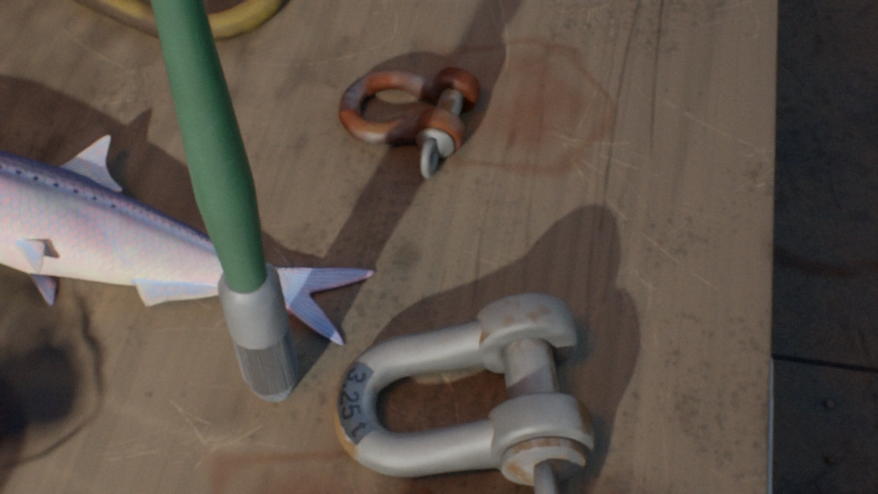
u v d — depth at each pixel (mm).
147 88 555
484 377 455
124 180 520
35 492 429
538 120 537
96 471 434
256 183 518
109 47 573
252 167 523
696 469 429
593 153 524
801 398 1422
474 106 534
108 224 475
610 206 505
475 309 474
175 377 458
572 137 530
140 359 463
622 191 510
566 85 551
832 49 1790
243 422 445
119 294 483
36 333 472
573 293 478
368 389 436
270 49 570
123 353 465
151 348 466
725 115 537
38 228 468
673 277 482
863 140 1675
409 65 561
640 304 474
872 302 1505
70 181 489
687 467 430
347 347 464
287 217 506
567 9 583
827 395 1424
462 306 475
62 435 443
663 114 538
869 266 1540
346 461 434
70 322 475
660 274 483
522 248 493
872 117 1702
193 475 432
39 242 464
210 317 475
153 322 474
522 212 504
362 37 574
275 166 524
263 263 385
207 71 310
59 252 467
